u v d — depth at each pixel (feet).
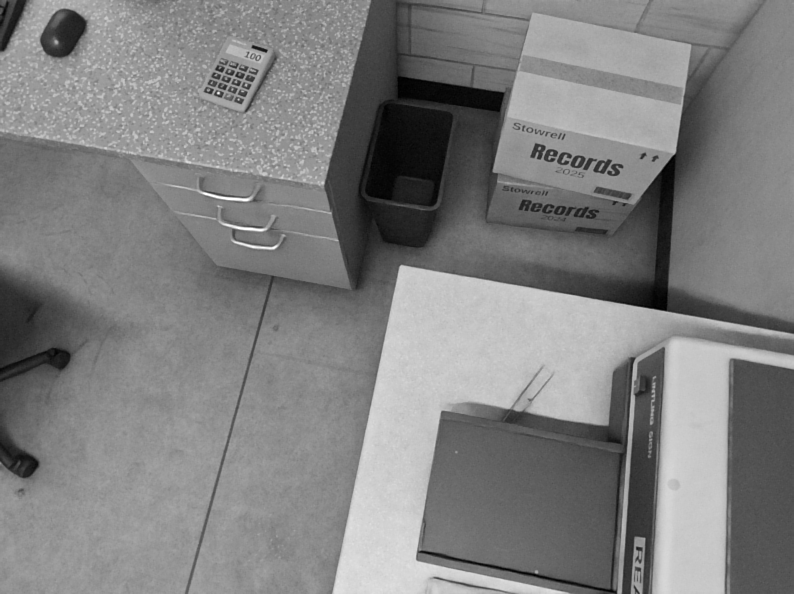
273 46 3.943
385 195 5.992
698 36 5.145
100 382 5.736
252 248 4.763
